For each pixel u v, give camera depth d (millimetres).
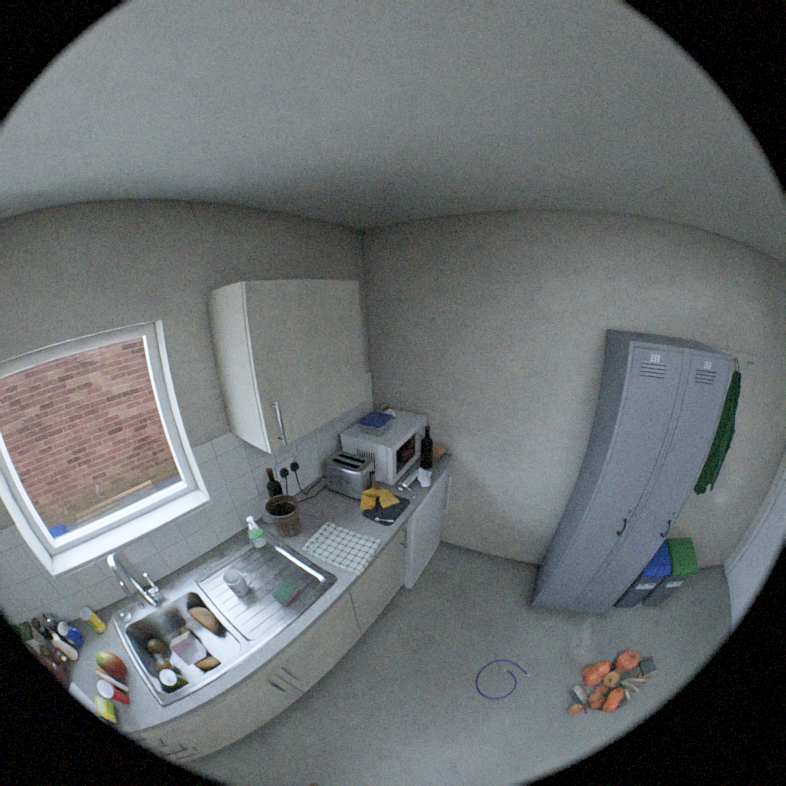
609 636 650
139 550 659
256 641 550
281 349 925
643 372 717
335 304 1135
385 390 1934
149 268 720
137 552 649
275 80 307
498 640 993
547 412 1351
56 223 359
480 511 1725
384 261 1695
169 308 815
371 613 1141
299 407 1019
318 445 1564
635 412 758
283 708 522
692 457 581
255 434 941
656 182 446
